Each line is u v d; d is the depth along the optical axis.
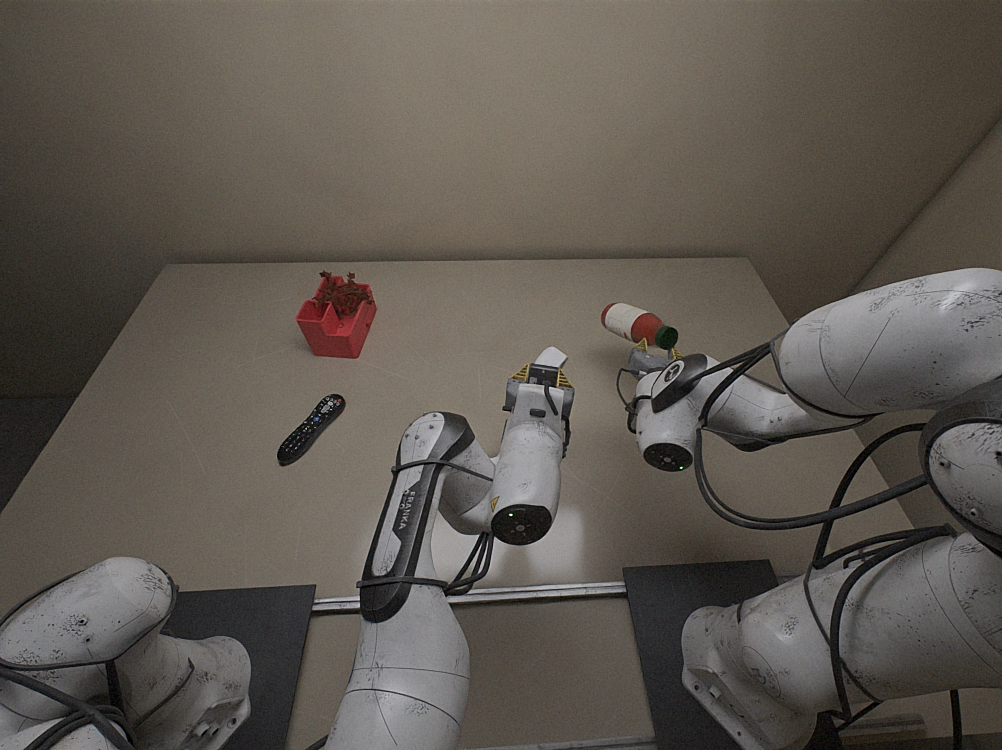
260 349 1.168
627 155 1.210
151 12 0.912
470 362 1.163
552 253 1.459
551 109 1.105
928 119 1.177
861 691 0.406
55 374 1.805
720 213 1.373
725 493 0.960
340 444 1.003
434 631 0.396
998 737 1.229
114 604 0.441
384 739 0.333
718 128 1.165
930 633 0.347
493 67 1.025
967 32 1.022
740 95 1.103
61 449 0.974
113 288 1.473
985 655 0.316
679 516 0.925
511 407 0.683
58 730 0.356
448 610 0.422
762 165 1.255
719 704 0.702
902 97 1.129
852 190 1.334
